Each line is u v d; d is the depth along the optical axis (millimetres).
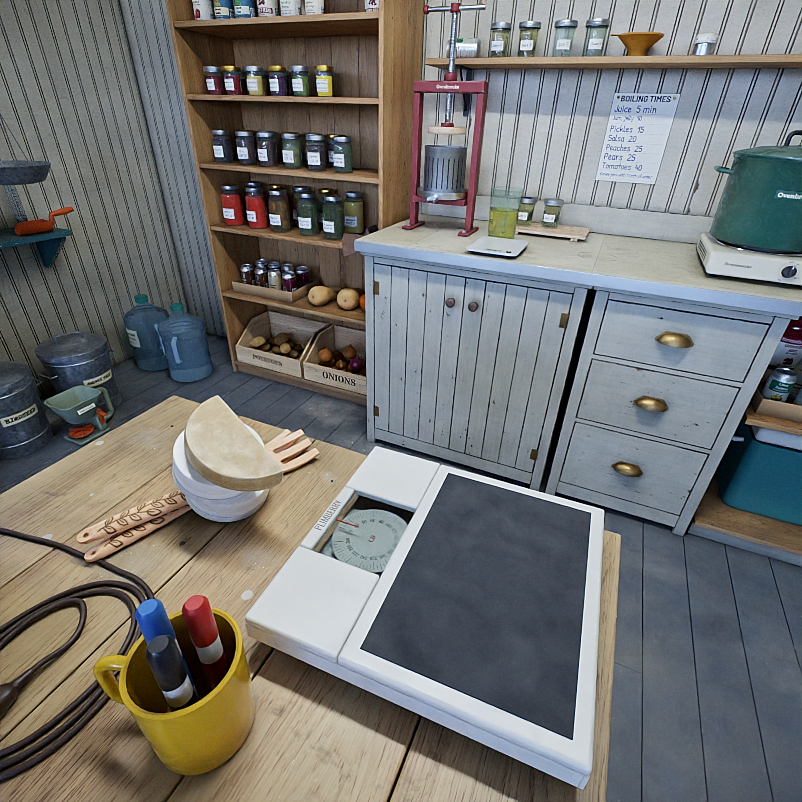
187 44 1903
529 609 428
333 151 2014
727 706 1195
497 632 408
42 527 557
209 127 2094
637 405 1509
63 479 630
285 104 2130
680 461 1555
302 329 2694
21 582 492
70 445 2030
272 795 345
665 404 1485
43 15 1990
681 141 1629
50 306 2292
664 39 1525
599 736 385
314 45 1959
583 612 429
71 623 455
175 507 564
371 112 1991
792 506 1612
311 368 2404
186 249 2830
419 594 438
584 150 1759
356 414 2309
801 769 1082
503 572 463
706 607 1440
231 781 352
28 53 1975
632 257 1535
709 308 1311
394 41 1615
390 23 1565
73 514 577
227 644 385
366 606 428
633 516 1765
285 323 2726
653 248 1656
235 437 532
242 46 2086
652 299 1360
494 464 1884
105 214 2430
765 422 1399
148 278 2747
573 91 1688
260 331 2711
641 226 1782
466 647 396
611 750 1103
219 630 378
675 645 1331
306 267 2399
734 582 1522
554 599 438
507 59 1582
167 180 2643
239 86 1933
